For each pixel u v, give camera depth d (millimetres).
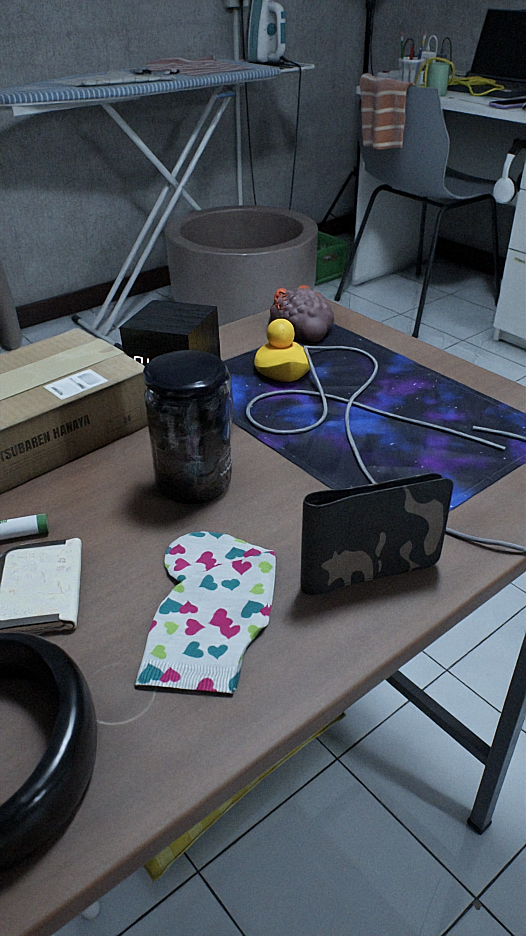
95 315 2809
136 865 432
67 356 784
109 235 2784
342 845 1154
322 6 2928
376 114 2352
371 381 873
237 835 1168
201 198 2973
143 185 2780
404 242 3099
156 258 2965
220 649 541
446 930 1054
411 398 843
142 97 2620
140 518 672
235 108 2879
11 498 698
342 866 1128
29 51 2314
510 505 684
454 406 827
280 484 713
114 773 466
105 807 448
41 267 2667
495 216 2636
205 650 541
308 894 1095
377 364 903
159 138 2735
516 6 2621
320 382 876
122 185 2725
